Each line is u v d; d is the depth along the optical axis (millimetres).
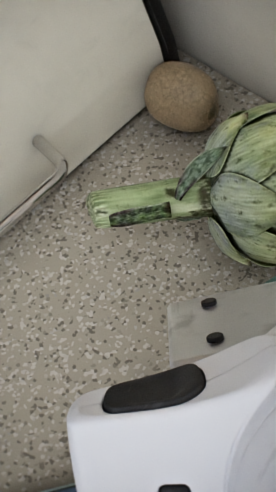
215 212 521
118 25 591
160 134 634
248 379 251
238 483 239
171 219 535
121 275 575
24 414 532
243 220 505
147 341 546
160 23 608
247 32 602
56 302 571
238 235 513
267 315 334
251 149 500
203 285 562
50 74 571
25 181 589
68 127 594
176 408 256
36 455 517
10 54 554
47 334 559
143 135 635
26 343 557
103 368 541
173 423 256
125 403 267
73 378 540
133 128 640
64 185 621
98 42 586
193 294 560
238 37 614
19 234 604
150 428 259
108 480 267
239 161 503
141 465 263
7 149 569
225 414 250
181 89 594
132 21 598
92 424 264
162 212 523
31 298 575
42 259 590
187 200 524
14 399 538
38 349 554
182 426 255
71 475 507
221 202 512
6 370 549
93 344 550
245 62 628
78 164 624
